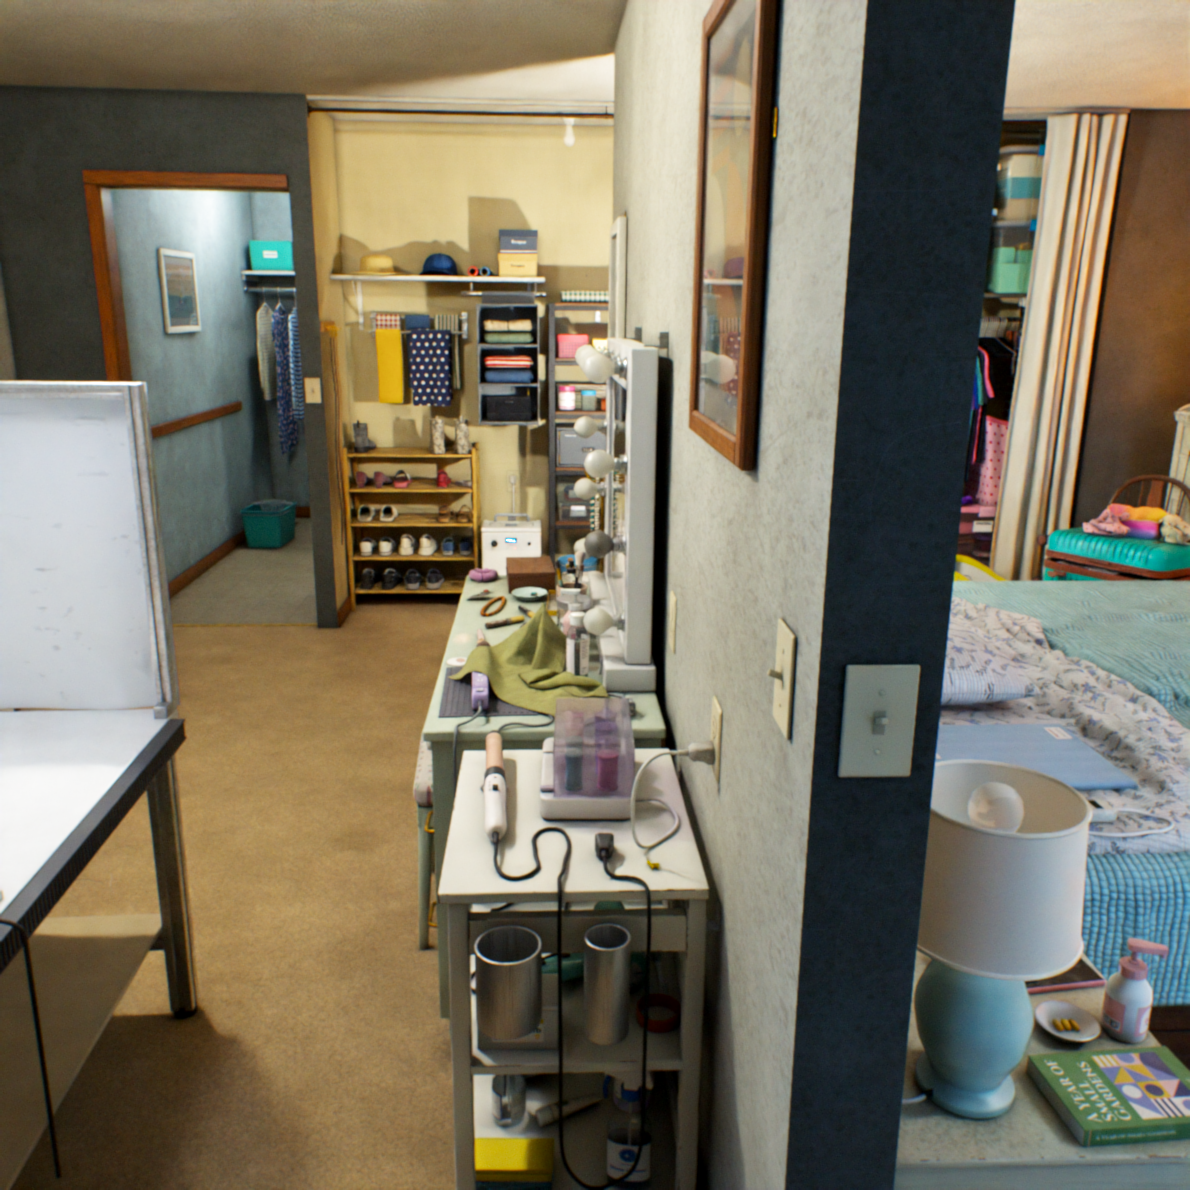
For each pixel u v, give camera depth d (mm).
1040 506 5242
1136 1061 1315
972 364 914
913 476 937
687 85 1858
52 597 2158
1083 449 5180
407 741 3865
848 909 1051
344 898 2836
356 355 5503
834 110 925
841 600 965
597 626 2222
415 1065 2215
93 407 2062
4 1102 1788
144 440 2048
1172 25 3406
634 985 1729
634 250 2939
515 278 5116
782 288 1126
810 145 1008
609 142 5290
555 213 5366
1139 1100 1251
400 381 5369
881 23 839
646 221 2597
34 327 4785
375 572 5684
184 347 6000
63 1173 1941
